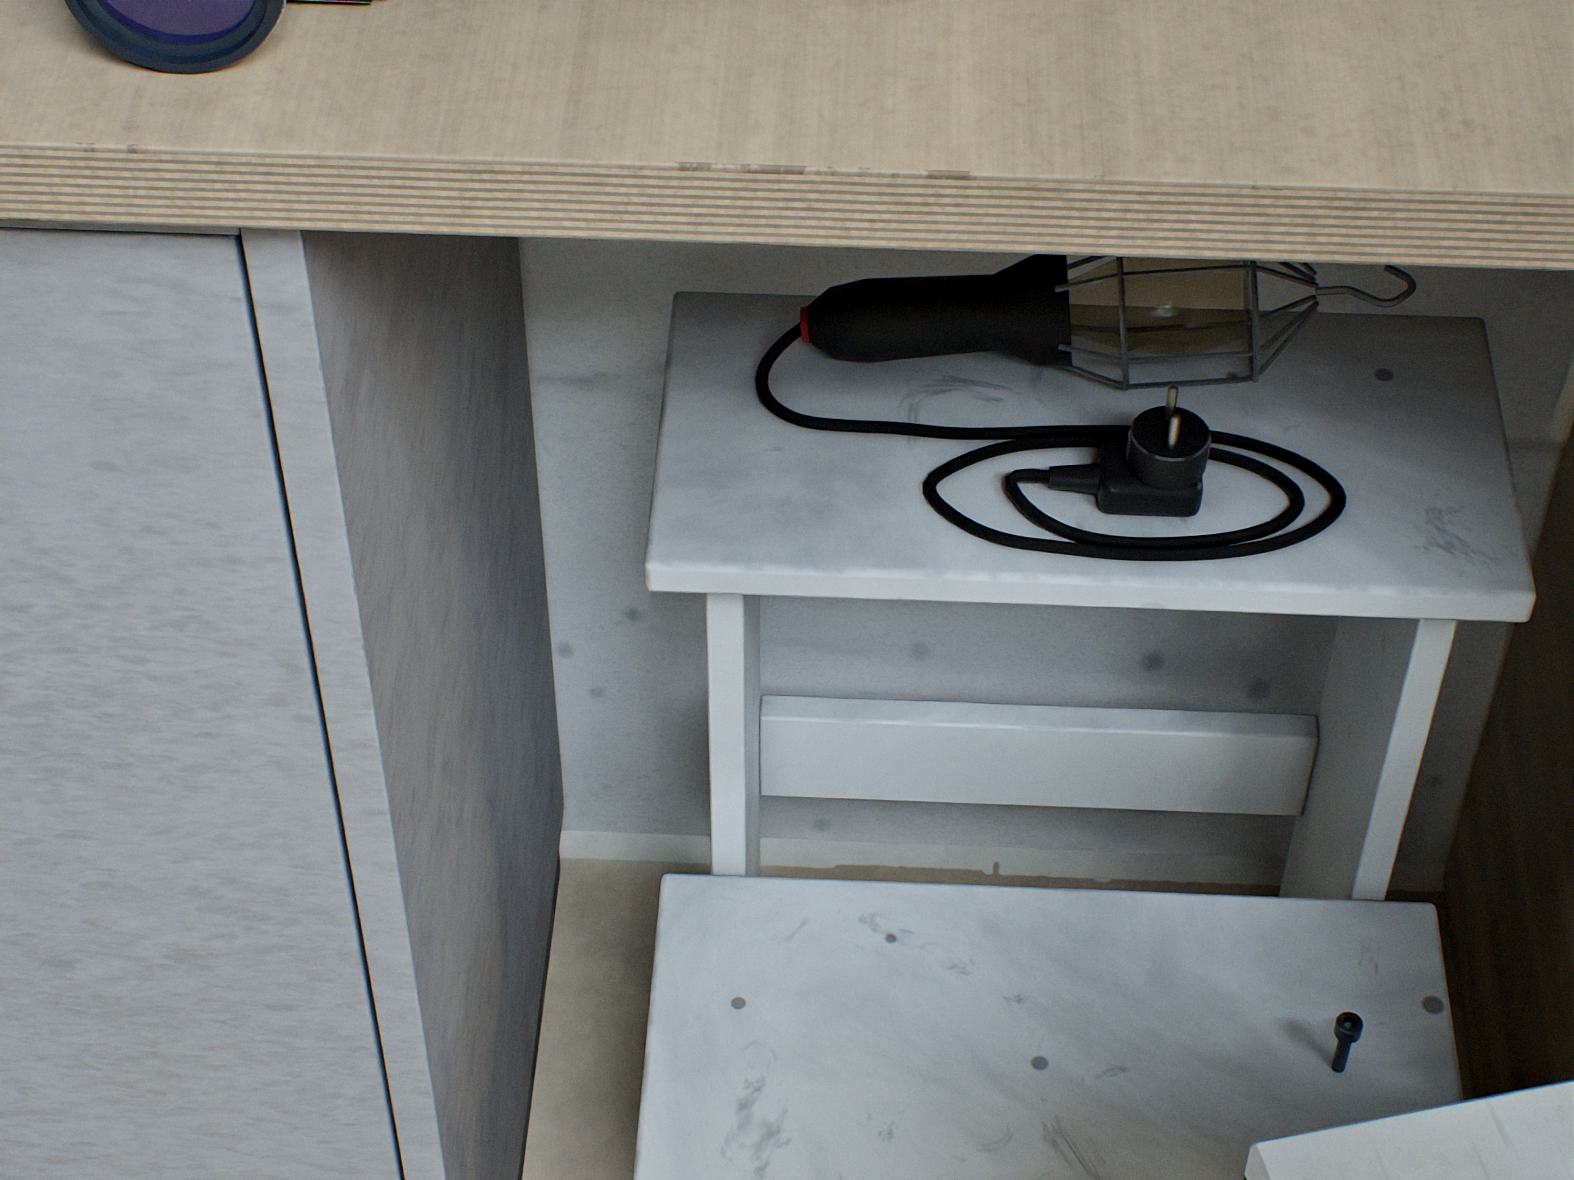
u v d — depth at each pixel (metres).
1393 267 1.326
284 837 1.104
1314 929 1.443
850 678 1.684
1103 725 1.575
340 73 0.858
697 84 0.856
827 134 0.839
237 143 0.835
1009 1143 1.355
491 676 1.378
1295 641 1.643
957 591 1.275
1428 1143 0.751
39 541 0.988
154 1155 1.279
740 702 1.368
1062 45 0.870
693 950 1.432
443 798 1.231
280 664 1.030
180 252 0.889
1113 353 1.370
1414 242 0.837
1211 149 0.835
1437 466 1.317
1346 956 1.431
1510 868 1.597
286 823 1.098
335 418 0.949
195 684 1.040
